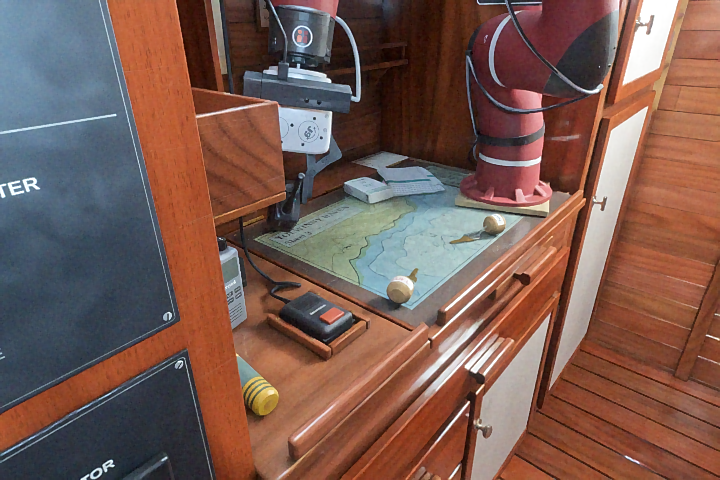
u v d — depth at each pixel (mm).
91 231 265
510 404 1147
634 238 1782
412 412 680
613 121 1089
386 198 1086
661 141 1638
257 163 377
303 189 626
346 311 644
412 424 677
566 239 1162
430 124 1323
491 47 840
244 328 658
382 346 620
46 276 253
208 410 381
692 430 1531
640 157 1646
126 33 252
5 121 220
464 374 794
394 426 658
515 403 1187
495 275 756
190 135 297
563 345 1479
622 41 997
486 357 835
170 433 353
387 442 635
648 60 1206
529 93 947
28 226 240
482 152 1038
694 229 1652
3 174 226
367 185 1101
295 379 566
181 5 709
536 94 960
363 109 1361
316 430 471
